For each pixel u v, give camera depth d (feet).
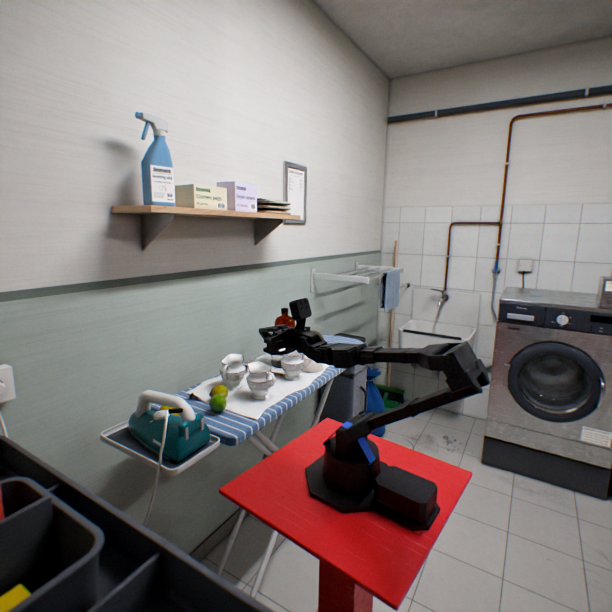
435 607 4.884
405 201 10.046
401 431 9.144
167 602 1.395
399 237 10.237
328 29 7.037
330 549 2.289
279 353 3.029
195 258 4.865
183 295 4.760
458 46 8.032
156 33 4.076
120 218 3.943
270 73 5.753
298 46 6.292
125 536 1.554
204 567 1.334
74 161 3.504
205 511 5.518
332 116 7.497
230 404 4.043
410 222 10.029
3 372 3.089
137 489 4.470
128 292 4.108
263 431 6.575
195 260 4.868
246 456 6.230
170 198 3.928
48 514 1.412
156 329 4.467
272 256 6.275
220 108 4.966
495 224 8.997
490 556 5.663
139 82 3.968
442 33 7.512
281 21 5.849
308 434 3.567
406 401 10.751
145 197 3.809
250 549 5.726
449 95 9.147
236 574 5.310
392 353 2.494
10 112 3.054
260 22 5.449
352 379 7.496
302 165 6.762
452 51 8.259
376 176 9.750
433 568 5.448
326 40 7.017
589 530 6.184
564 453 7.054
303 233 7.024
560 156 8.189
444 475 2.997
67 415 3.687
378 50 8.262
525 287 8.855
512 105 8.401
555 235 8.412
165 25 4.158
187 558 1.369
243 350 5.882
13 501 1.581
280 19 5.824
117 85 3.773
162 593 1.429
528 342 7.101
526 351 7.025
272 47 5.731
